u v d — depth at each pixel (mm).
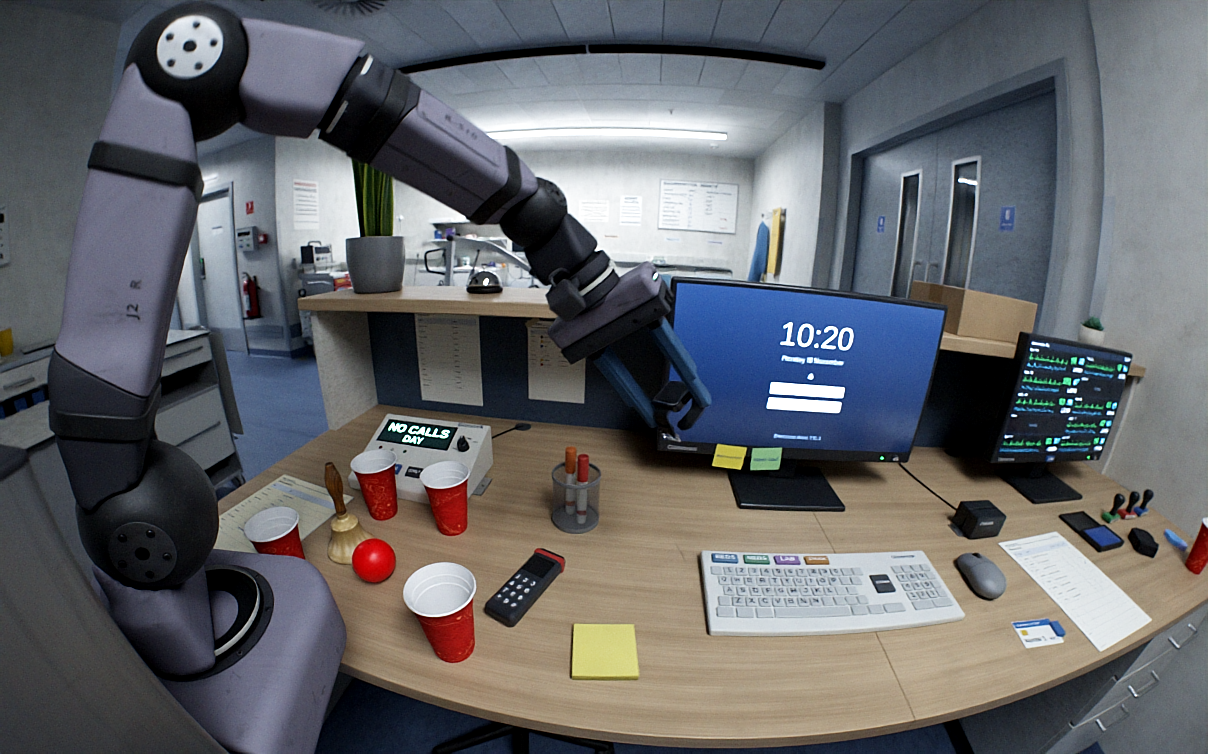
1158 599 258
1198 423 362
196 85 136
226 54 141
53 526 68
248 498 626
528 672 395
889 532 615
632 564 577
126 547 143
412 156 266
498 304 763
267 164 3413
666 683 384
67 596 66
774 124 3430
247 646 204
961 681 312
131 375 147
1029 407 628
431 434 789
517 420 1069
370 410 1078
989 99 1125
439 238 5651
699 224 5283
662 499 745
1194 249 357
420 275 5473
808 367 686
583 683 385
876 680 350
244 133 3094
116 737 60
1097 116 617
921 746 672
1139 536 389
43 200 806
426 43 2067
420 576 407
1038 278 1088
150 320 155
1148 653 244
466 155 280
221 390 1708
